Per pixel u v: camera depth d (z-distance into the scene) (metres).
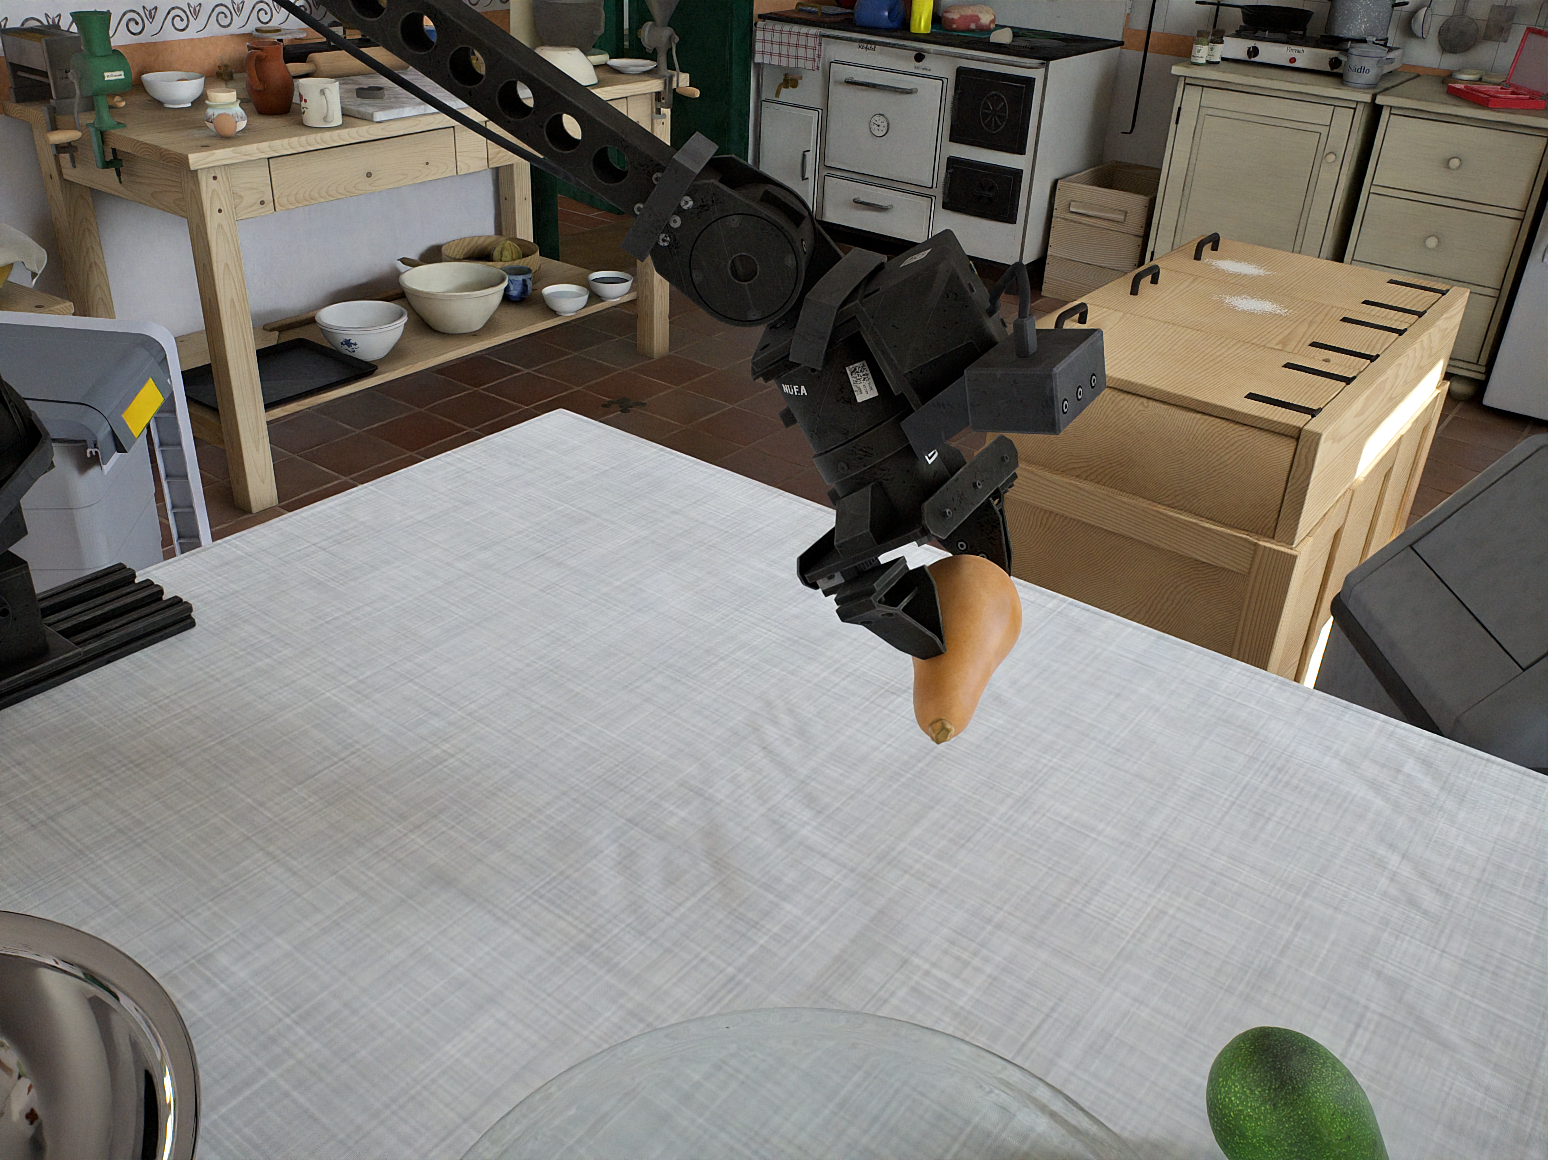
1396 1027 0.696
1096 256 4.541
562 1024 0.671
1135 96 4.743
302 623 0.985
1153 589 2.066
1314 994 0.713
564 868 0.770
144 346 2.054
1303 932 0.754
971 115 4.475
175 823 0.788
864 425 0.688
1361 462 2.130
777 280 0.658
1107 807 0.843
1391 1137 0.636
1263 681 0.979
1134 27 4.650
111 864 0.755
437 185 3.947
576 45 3.619
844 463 0.691
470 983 0.692
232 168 2.696
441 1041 0.659
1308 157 3.979
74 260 3.050
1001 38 4.400
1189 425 1.933
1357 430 2.014
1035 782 0.862
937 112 4.540
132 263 3.271
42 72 2.914
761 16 4.823
